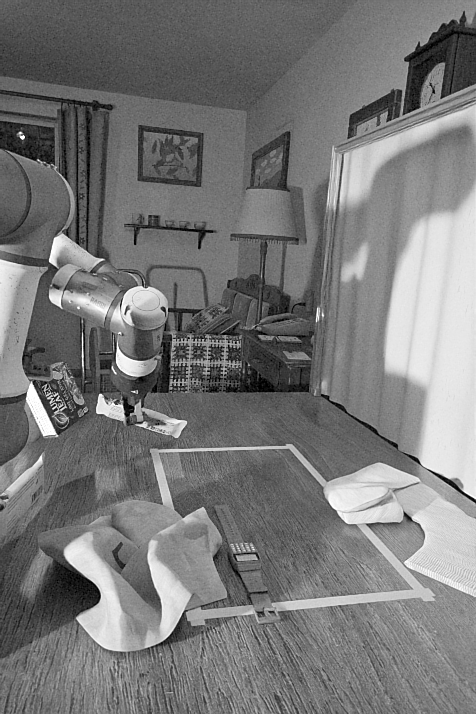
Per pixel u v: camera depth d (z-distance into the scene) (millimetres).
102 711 421
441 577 617
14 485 666
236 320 3831
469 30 1584
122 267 4501
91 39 3164
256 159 4077
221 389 3229
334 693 452
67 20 2926
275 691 450
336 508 733
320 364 1401
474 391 851
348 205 1278
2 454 538
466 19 1587
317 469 915
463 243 882
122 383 823
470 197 869
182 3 2621
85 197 4117
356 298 1227
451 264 907
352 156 1263
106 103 4227
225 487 822
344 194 1318
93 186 4138
